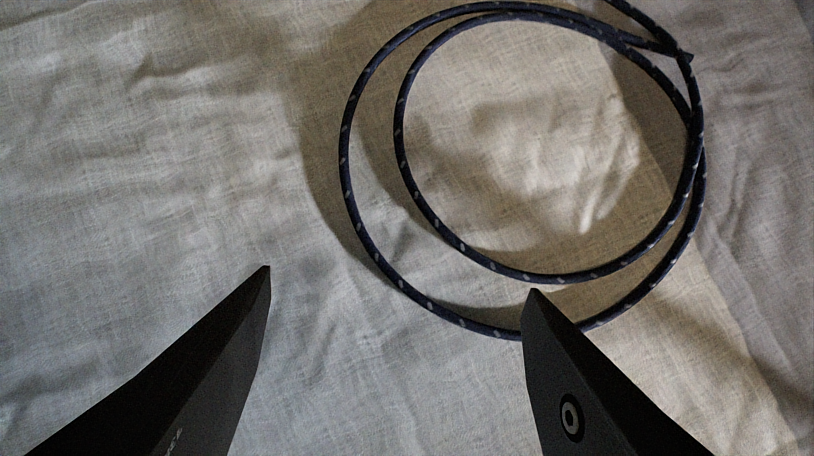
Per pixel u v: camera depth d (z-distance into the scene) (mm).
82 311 228
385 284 242
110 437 67
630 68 277
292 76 260
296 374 230
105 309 229
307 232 244
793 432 242
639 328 247
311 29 267
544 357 103
